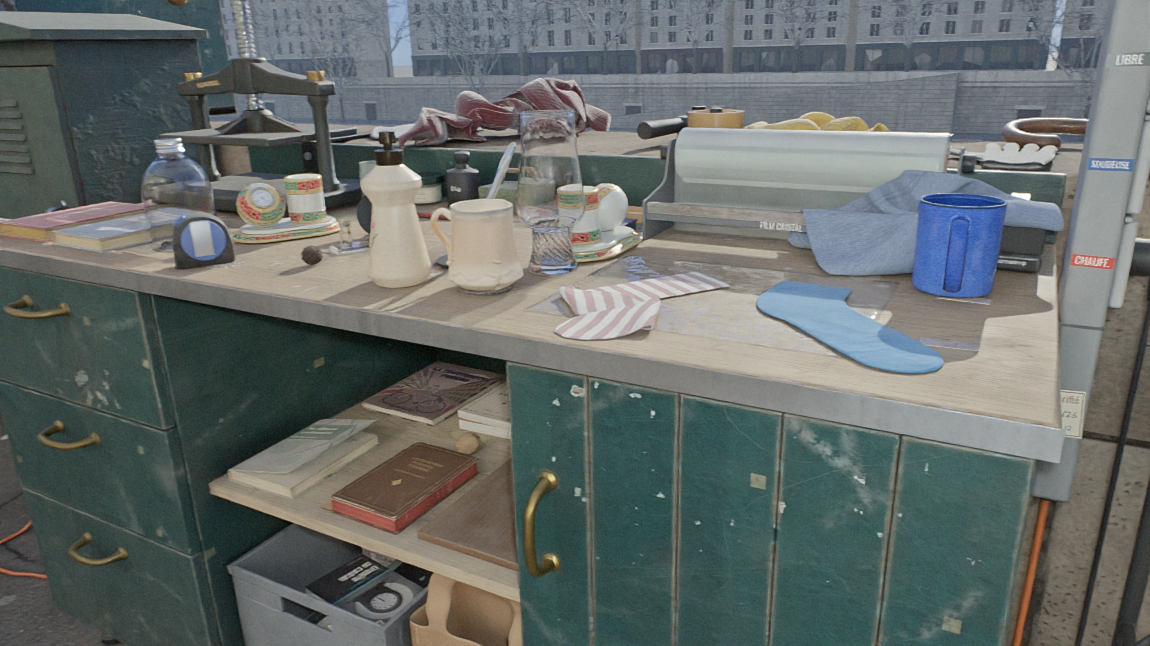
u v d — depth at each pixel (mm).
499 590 961
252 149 1729
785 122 1323
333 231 1225
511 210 889
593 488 782
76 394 1219
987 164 1109
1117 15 692
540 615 869
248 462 1212
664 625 789
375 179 895
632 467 752
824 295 852
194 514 1191
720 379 677
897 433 622
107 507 1276
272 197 1184
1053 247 1033
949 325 762
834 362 682
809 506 674
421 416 1373
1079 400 793
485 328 791
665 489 741
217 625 1254
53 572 1447
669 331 767
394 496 1100
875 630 678
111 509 1271
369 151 1570
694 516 734
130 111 1644
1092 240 749
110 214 1314
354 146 1585
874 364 667
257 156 1727
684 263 1005
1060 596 1223
